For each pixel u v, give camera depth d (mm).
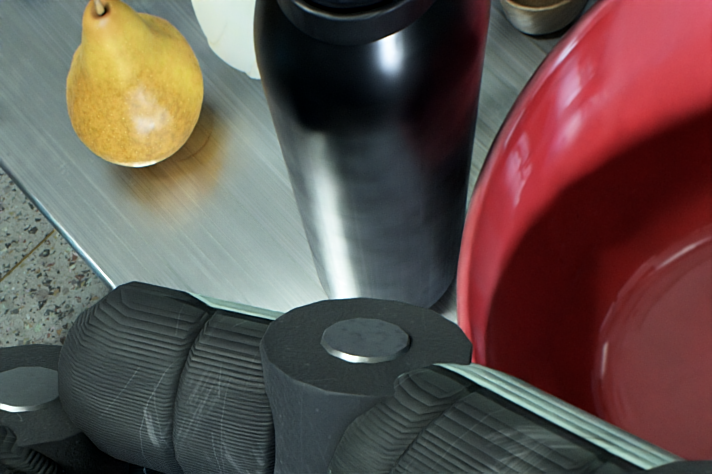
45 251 1576
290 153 364
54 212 582
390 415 92
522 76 535
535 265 455
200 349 105
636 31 403
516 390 93
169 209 567
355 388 94
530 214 434
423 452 89
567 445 85
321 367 98
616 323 501
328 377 96
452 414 90
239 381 102
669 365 495
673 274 500
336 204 380
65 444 113
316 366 98
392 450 91
